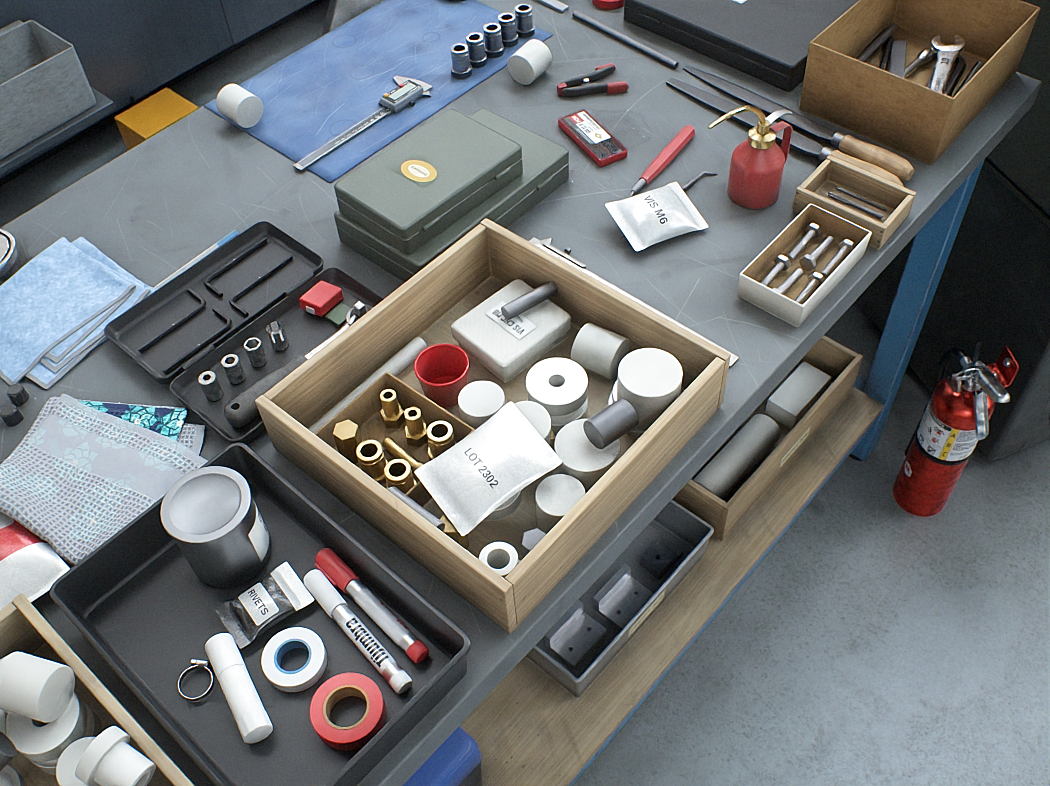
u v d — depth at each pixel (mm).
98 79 2573
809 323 1081
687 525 1636
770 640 1767
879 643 1753
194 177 1285
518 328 1041
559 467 924
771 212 1195
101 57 2547
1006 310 1753
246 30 2848
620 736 1671
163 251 1199
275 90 1397
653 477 955
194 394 1051
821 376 1823
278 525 946
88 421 1019
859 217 1133
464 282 1103
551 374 979
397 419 994
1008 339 1772
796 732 1661
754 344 1065
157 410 1027
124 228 1229
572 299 1059
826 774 1615
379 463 941
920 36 1414
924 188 1212
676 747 1655
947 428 1709
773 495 1721
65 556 914
